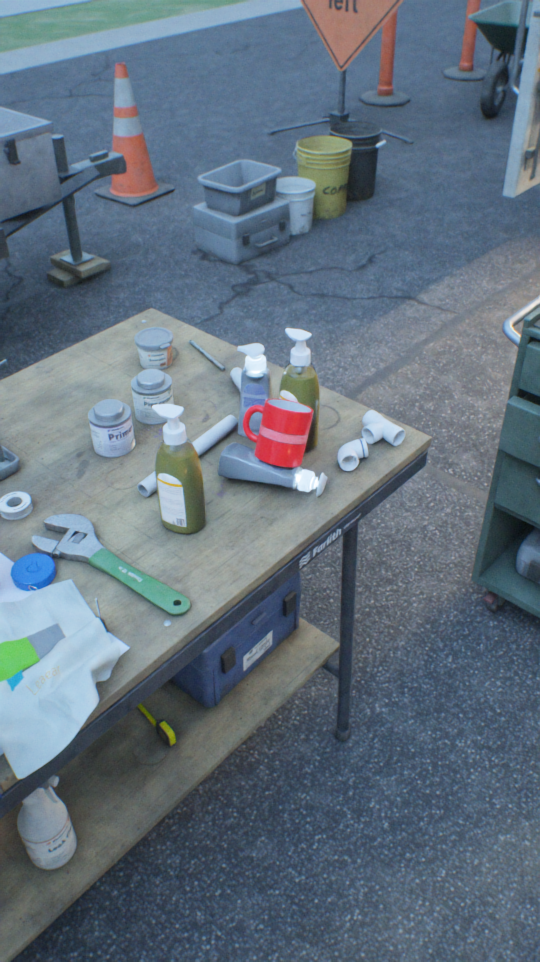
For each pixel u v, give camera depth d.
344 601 1.641
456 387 3.169
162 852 1.762
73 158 5.357
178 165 5.214
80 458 1.441
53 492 1.370
